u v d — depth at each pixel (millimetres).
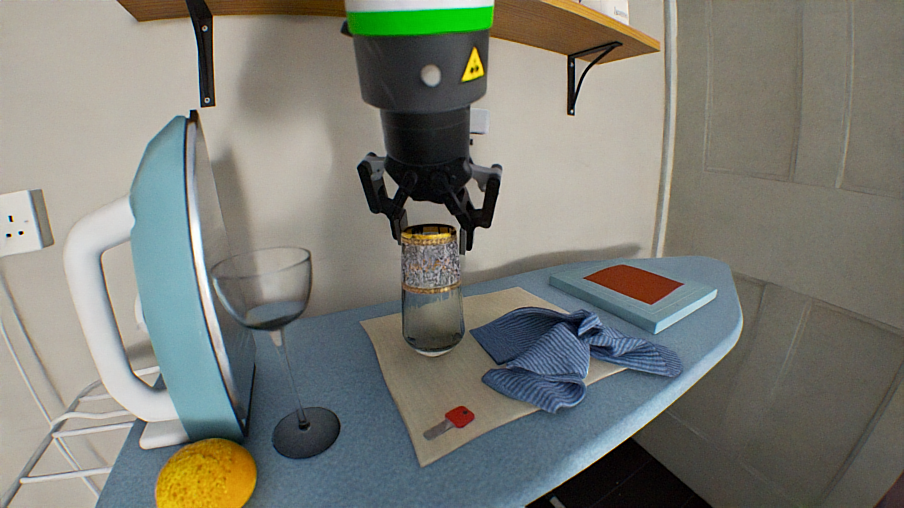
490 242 667
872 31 351
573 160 717
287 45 408
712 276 583
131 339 396
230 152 414
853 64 407
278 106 429
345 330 430
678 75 825
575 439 243
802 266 588
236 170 425
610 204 817
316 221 501
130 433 217
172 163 191
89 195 326
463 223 317
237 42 374
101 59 289
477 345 392
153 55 324
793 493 577
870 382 439
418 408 287
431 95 199
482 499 196
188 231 197
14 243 259
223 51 369
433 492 203
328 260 526
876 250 427
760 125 644
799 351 606
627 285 512
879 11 325
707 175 810
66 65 265
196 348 203
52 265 314
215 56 366
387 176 536
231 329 240
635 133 801
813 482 532
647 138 832
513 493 202
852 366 481
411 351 380
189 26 336
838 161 483
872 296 438
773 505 617
